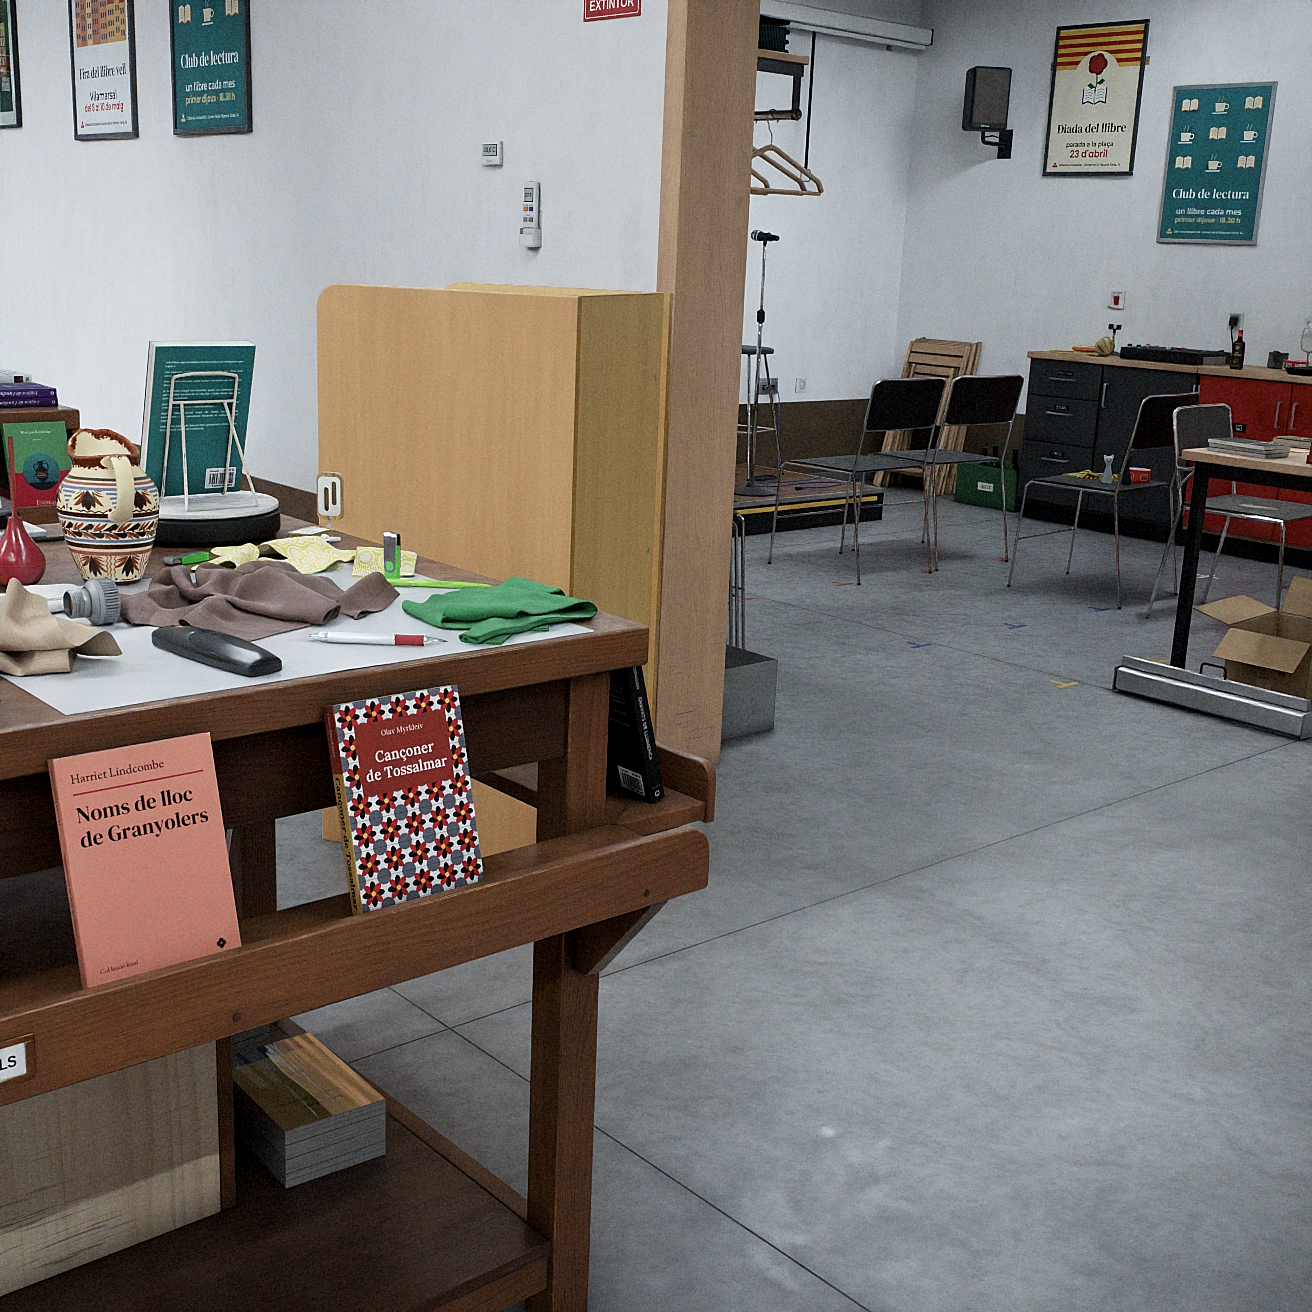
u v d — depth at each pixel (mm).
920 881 3408
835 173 8744
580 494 3205
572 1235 1937
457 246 4332
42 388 3572
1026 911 3275
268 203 5066
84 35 5888
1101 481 6383
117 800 1363
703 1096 2507
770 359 8720
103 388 6215
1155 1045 2735
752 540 7327
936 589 6421
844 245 8910
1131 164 8054
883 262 9150
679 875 1691
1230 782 4159
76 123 6038
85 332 6273
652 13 3643
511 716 1708
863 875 3428
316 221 4862
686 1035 2698
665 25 3617
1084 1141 2425
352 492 3283
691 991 2859
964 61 8744
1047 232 8495
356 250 4715
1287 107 7437
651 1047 2653
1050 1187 2301
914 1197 2262
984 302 8857
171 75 5400
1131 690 4942
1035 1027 2780
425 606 1741
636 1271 2072
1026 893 3369
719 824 3694
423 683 1578
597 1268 2075
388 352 3186
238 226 5232
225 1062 1906
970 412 6729
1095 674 5196
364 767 1512
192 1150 1902
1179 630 5122
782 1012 2795
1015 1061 2659
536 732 1736
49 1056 1258
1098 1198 2279
